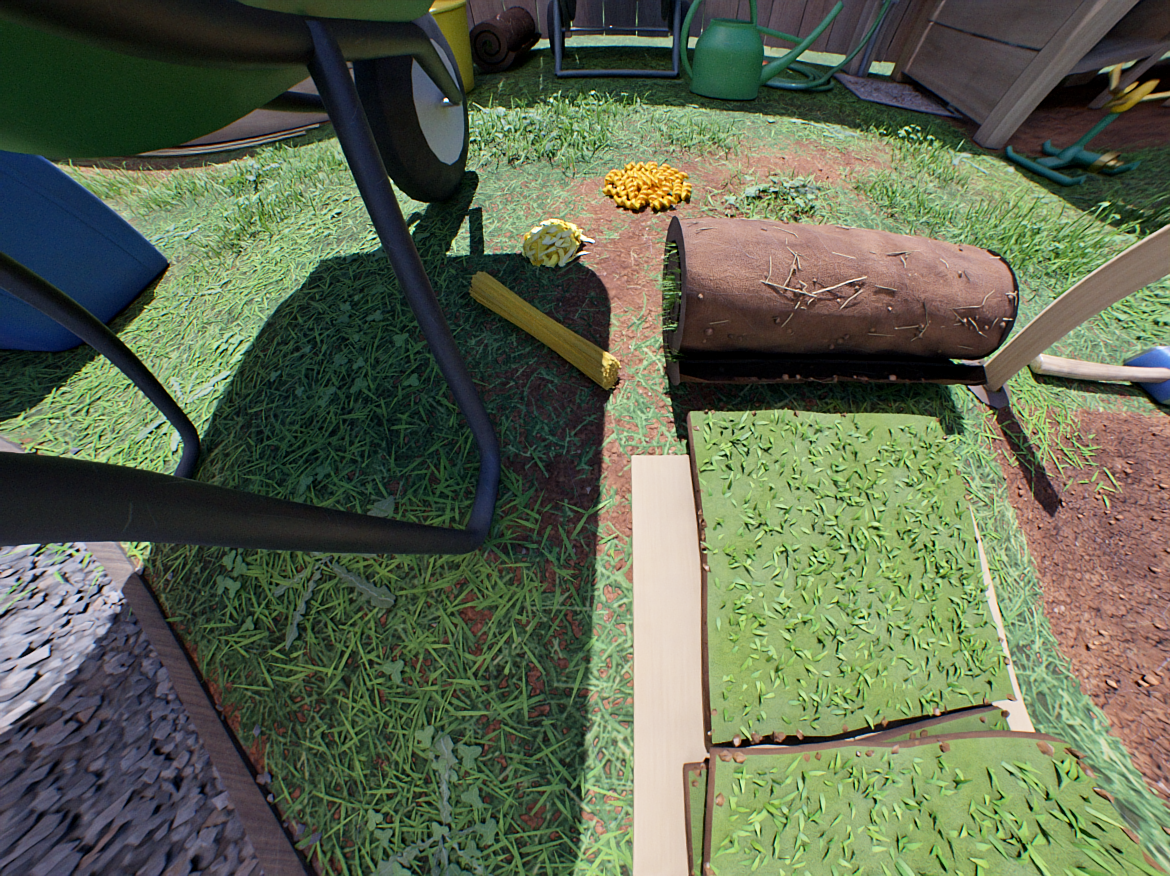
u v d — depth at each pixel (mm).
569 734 298
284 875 233
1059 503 374
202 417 460
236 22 116
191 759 275
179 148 1063
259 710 296
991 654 268
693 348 385
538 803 270
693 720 289
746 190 658
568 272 563
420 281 262
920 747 219
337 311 546
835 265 321
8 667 312
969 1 940
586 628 340
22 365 531
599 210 643
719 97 939
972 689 256
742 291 328
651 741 283
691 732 285
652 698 298
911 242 334
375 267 592
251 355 511
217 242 657
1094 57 991
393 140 463
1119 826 195
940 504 331
